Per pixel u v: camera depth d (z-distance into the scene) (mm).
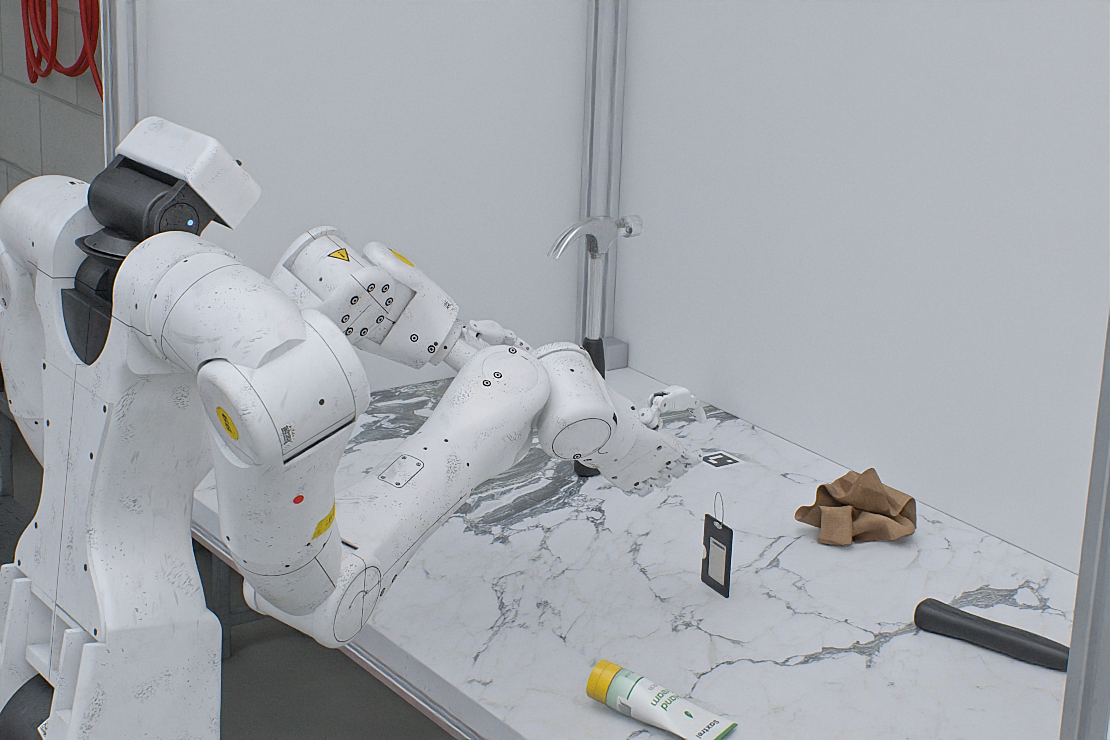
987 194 2507
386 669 2310
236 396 1641
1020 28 2428
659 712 2070
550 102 3036
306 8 2782
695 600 2375
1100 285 2387
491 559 2462
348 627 1885
